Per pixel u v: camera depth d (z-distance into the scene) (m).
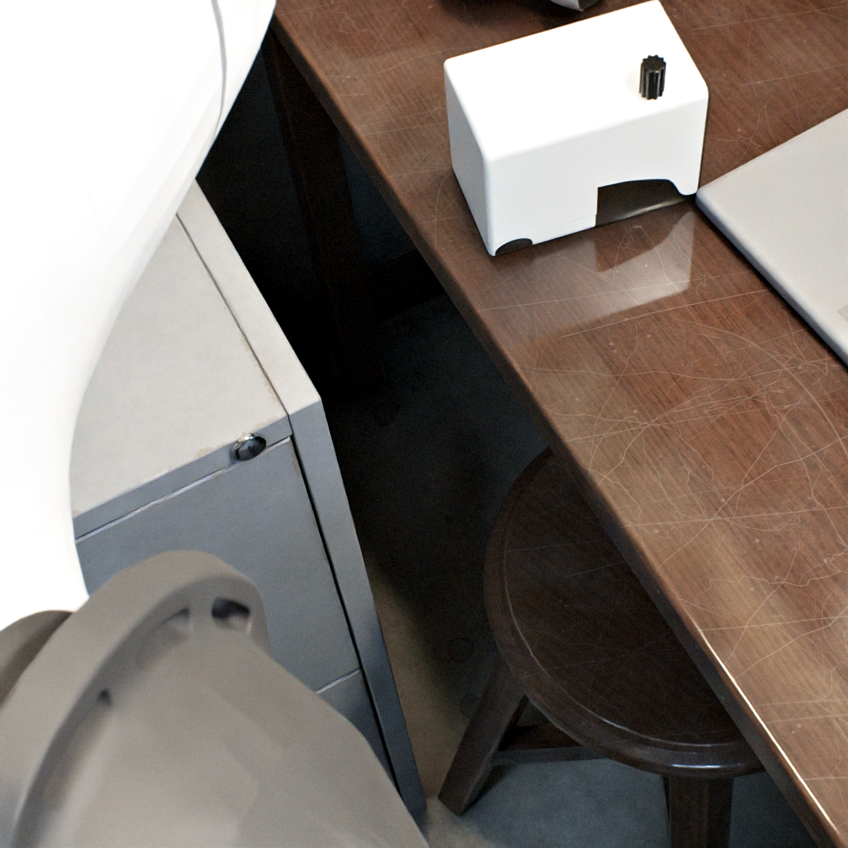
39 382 0.187
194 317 0.902
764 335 0.819
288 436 0.877
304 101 1.335
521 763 1.358
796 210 0.844
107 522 0.851
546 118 0.801
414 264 1.728
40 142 0.177
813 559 0.743
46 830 0.158
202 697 0.179
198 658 0.185
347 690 1.169
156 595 0.180
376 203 1.629
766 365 0.808
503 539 1.097
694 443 0.786
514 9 0.978
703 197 0.857
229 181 1.499
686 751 1.000
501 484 1.643
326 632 1.079
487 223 0.839
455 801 1.424
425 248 0.890
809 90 0.914
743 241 0.838
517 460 1.658
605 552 1.082
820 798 0.679
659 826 1.423
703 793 1.073
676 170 0.847
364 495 1.651
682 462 0.780
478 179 0.827
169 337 0.895
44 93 0.177
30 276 0.179
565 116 0.800
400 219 0.917
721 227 0.851
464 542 1.607
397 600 1.577
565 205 0.842
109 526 0.856
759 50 0.936
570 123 0.798
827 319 0.802
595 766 1.460
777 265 0.824
